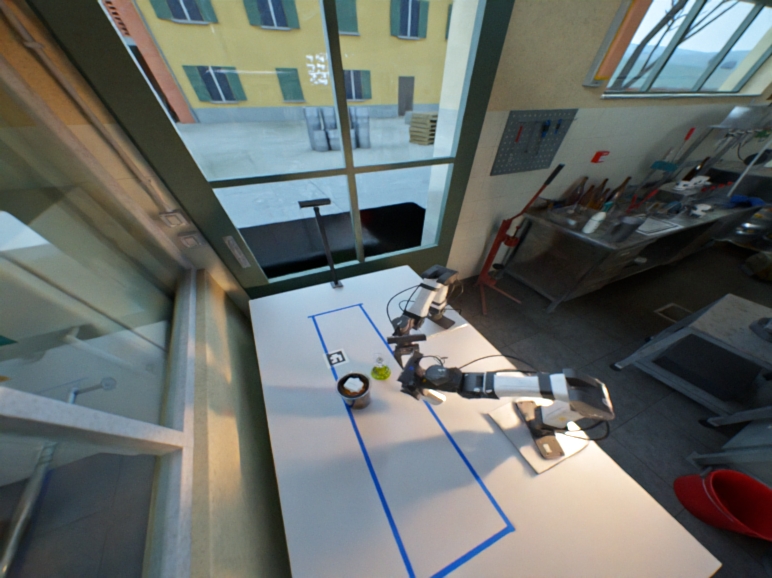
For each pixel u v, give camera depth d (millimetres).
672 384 1552
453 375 692
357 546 642
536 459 785
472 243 2136
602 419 586
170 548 506
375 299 1376
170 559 495
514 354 1929
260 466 918
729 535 1160
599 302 2399
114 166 907
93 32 663
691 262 2956
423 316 964
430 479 752
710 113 2090
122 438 506
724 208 2164
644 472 1347
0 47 654
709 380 1459
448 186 1525
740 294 2507
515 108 1359
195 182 997
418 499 715
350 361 1068
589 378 589
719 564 622
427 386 756
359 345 1134
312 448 813
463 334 1188
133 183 963
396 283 1487
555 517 688
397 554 631
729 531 1170
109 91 745
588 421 1549
